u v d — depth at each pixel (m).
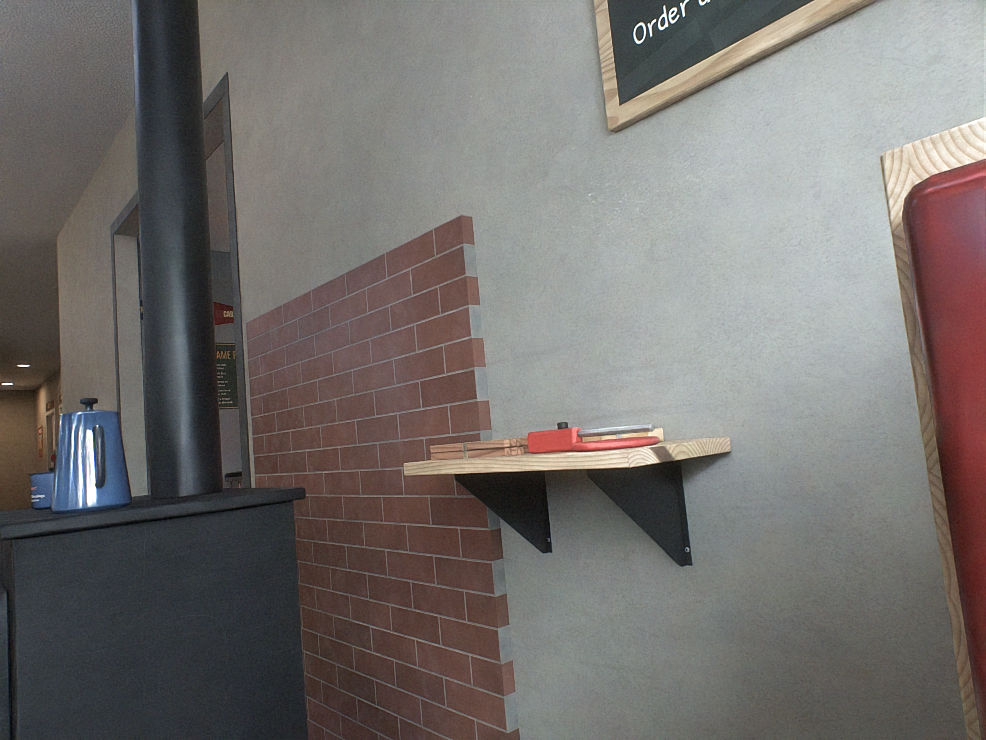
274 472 2.130
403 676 1.582
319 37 1.945
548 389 1.259
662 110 1.066
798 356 0.906
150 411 1.508
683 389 1.040
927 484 0.792
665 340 1.064
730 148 0.978
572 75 1.209
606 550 1.157
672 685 1.059
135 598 1.186
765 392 0.941
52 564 1.114
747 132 0.958
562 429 0.990
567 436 0.979
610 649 1.152
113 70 3.210
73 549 1.136
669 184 1.057
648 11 1.057
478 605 1.371
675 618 1.054
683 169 1.038
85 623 1.133
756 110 0.948
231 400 5.983
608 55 1.119
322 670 1.892
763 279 0.942
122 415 3.791
